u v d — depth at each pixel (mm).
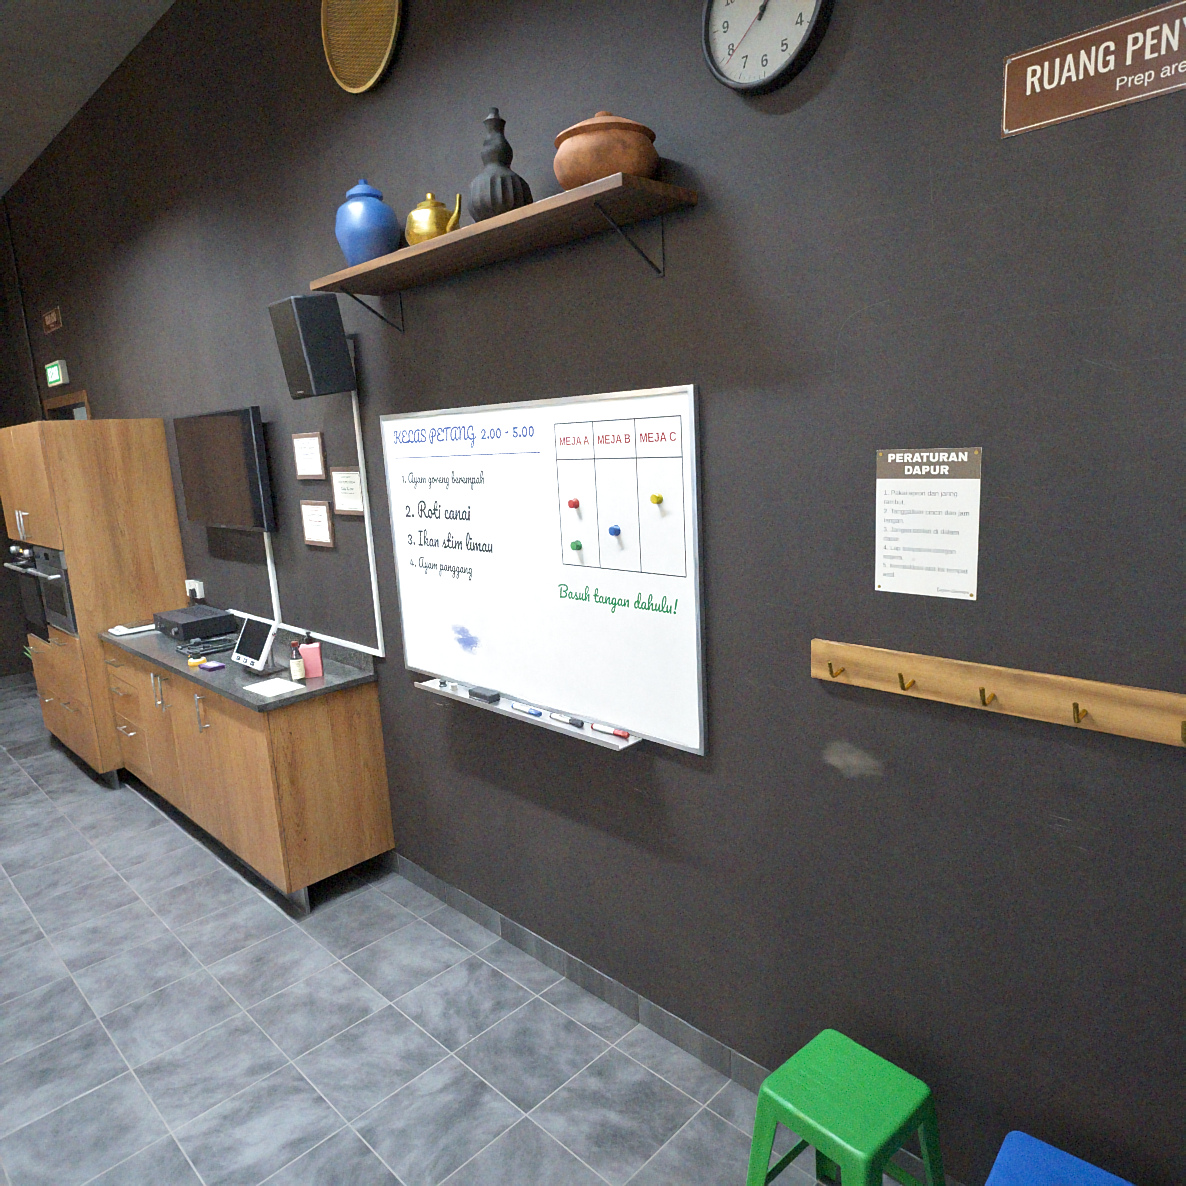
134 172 4266
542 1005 2687
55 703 5045
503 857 2967
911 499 1687
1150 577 1418
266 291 3483
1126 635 1459
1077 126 1379
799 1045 2149
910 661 1730
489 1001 2720
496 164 2137
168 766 4024
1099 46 1337
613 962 2630
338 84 2853
